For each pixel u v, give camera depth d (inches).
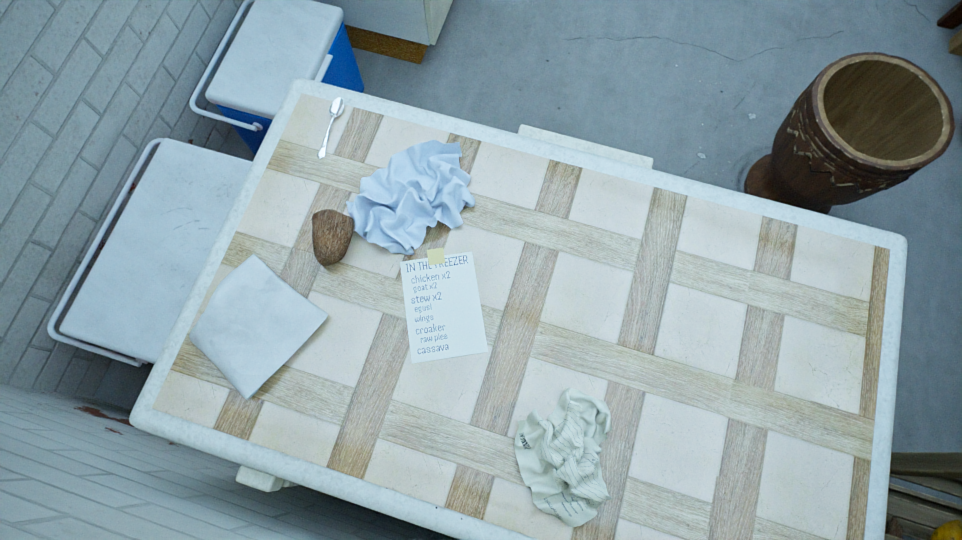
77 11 47.21
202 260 51.35
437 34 69.99
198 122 66.15
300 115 33.99
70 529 21.20
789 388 28.59
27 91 44.97
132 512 25.70
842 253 30.81
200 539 25.01
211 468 42.74
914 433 59.84
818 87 52.66
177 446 47.70
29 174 47.17
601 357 29.20
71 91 48.79
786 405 28.33
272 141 33.56
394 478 27.49
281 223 31.79
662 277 30.51
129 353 48.88
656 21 77.00
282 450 27.97
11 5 41.91
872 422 28.02
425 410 28.48
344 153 33.14
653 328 29.65
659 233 31.31
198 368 29.30
